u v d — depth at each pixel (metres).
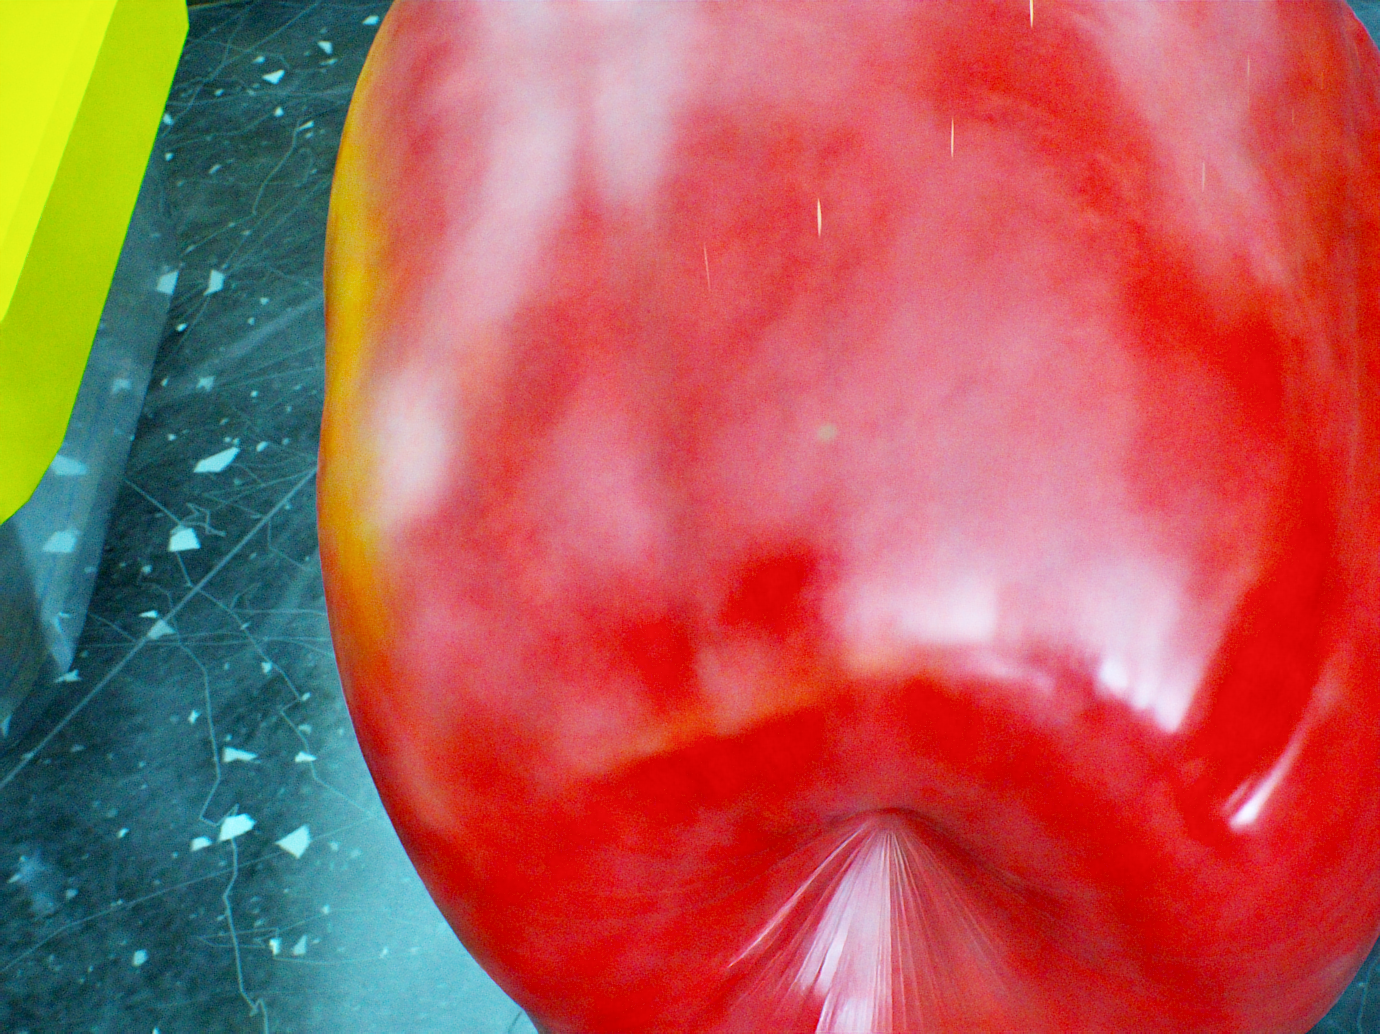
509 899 0.166
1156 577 0.155
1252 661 0.158
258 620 0.266
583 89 0.177
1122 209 0.163
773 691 0.155
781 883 0.172
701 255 0.164
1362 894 0.166
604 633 0.158
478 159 0.180
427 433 0.169
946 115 0.165
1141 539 0.155
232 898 0.236
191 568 0.275
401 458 0.170
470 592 0.163
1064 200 0.162
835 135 0.165
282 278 0.317
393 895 0.232
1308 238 0.172
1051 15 0.171
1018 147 0.164
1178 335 0.160
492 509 0.163
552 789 0.160
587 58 0.179
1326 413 0.165
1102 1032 0.171
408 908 0.230
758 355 0.159
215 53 0.368
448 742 0.164
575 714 0.159
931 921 0.175
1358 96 0.192
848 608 0.153
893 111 0.165
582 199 0.171
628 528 0.159
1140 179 0.165
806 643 0.154
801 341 0.159
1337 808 0.162
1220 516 0.157
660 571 0.158
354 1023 0.221
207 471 0.289
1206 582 0.156
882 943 0.176
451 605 0.164
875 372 0.157
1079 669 0.154
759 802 0.160
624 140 0.173
